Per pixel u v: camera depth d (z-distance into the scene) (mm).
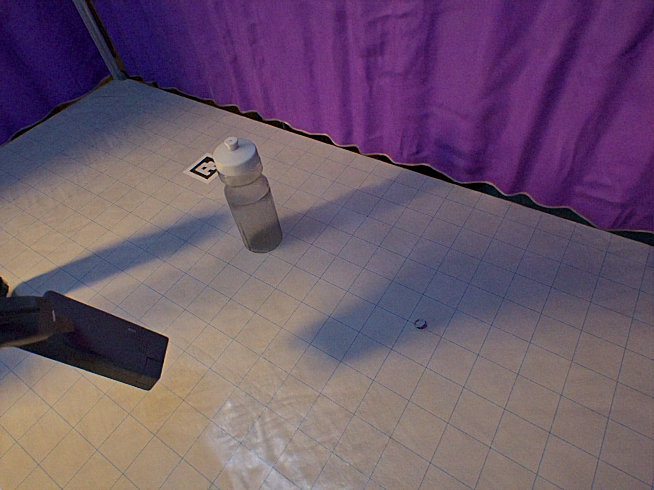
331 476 507
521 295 637
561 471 488
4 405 609
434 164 825
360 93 779
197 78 1047
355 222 766
